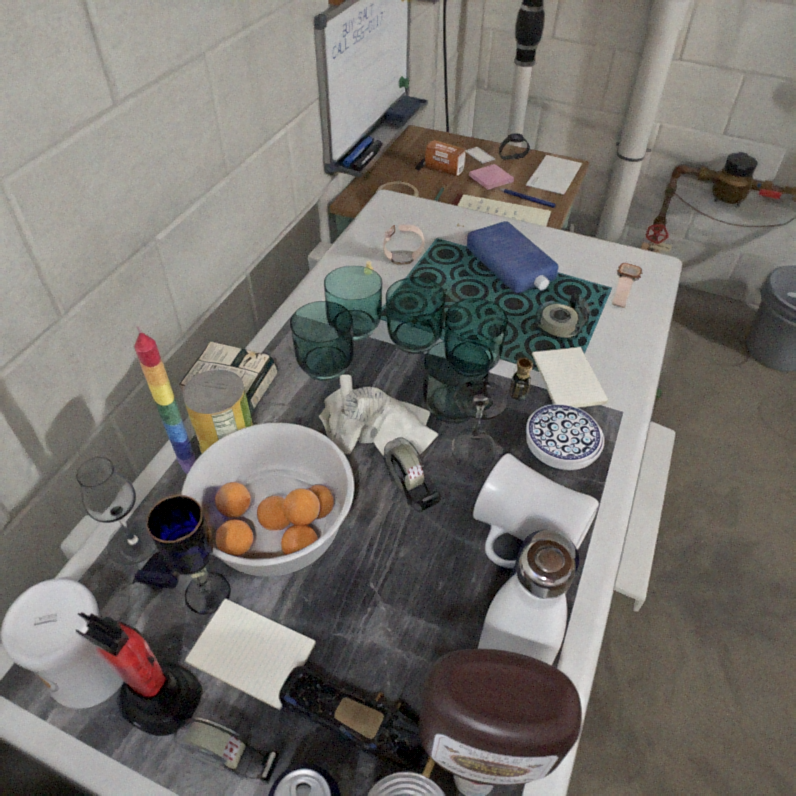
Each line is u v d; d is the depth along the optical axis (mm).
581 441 875
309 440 837
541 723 439
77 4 739
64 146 786
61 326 868
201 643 707
